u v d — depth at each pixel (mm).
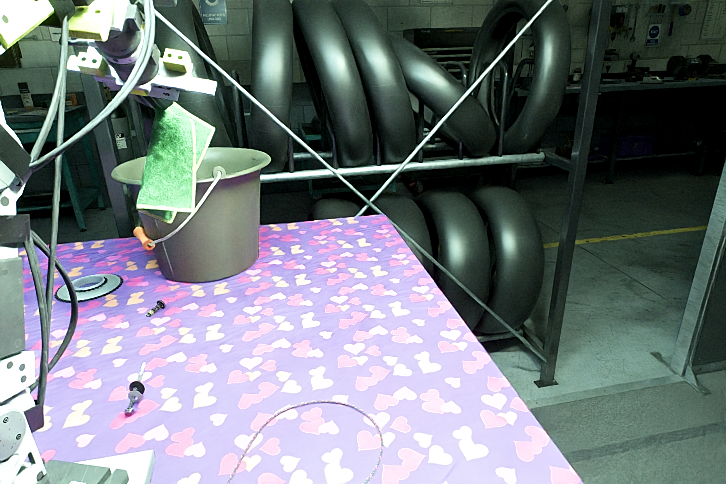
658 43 4800
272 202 4334
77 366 760
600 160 4547
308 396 680
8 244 412
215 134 1397
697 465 1566
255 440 607
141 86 654
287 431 620
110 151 1278
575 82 4614
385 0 4163
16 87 3844
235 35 4029
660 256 3050
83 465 544
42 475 448
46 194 3824
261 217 3962
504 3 1724
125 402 679
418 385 695
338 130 1478
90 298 959
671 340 2210
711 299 1840
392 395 677
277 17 1370
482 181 4470
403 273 1034
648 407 1816
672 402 1837
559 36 1504
